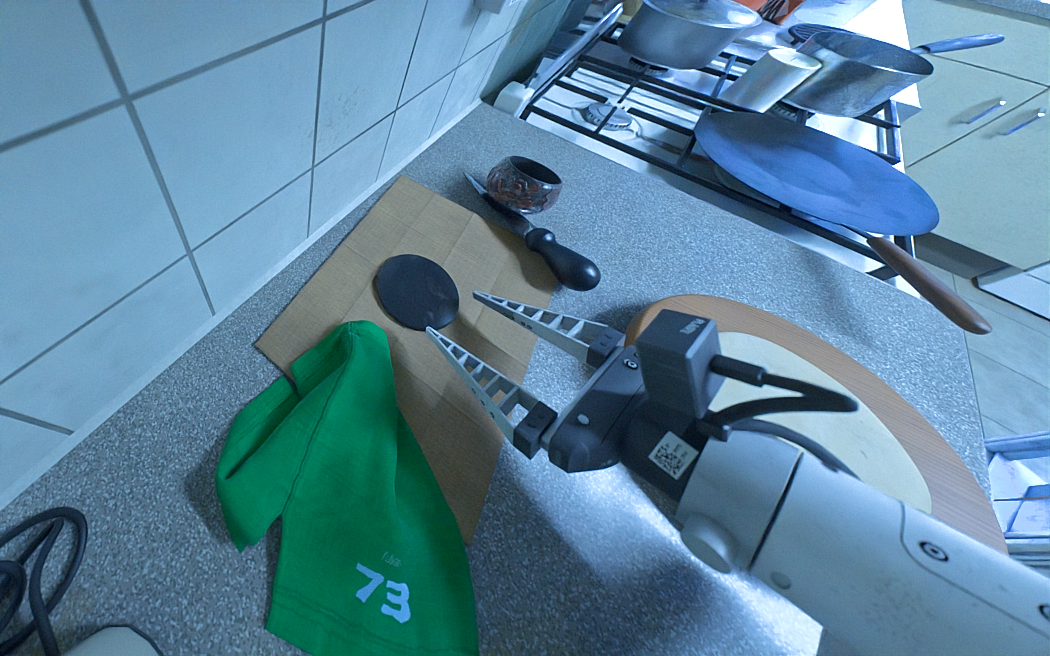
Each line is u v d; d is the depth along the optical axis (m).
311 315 0.405
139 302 0.286
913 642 0.164
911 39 1.343
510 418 0.349
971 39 0.654
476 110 0.686
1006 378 1.316
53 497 0.304
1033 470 1.141
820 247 0.535
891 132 0.662
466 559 0.285
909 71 0.648
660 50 0.759
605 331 0.323
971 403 0.384
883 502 0.188
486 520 0.305
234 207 0.306
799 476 0.200
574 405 0.278
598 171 0.586
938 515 0.292
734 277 0.467
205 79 0.210
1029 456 0.993
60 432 0.311
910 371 0.402
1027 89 1.246
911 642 0.164
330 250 0.467
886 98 0.636
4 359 0.223
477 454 0.329
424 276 0.433
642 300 0.440
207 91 0.216
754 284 0.462
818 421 0.328
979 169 1.385
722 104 0.710
